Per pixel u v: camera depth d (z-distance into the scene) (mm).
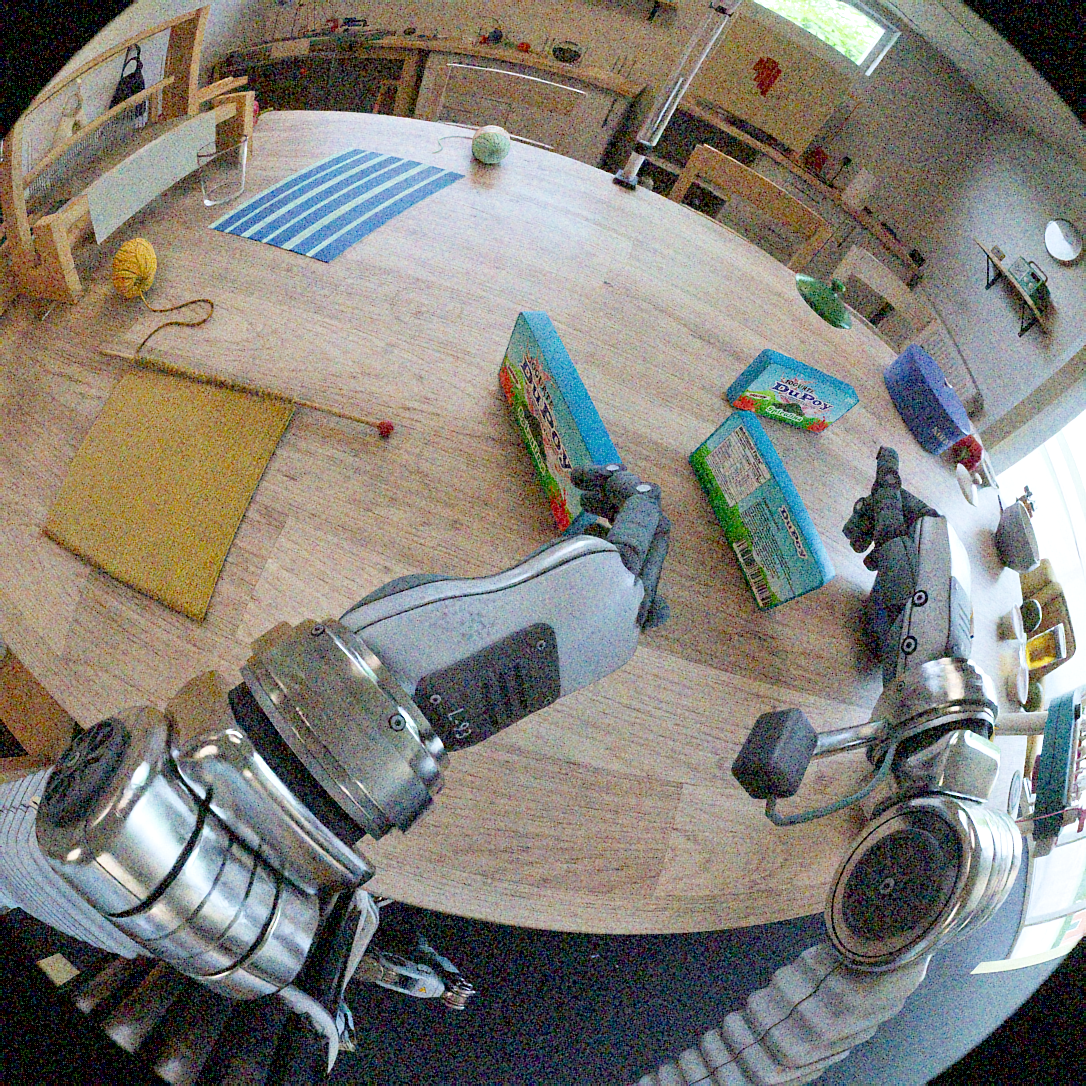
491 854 236
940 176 1231
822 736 121
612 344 438
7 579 165
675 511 377
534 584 124
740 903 255
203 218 364
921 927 56
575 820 259
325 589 272
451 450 338
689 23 1095
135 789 51
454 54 1191
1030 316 858
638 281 506
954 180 1162
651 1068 574
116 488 236
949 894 56
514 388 351
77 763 50
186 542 246
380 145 519
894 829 96
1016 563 572
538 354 302
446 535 311
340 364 339
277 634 97
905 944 56
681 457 404
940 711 113
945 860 67
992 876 52
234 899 58
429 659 109
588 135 1536
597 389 406
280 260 366
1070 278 554
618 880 247
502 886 228
